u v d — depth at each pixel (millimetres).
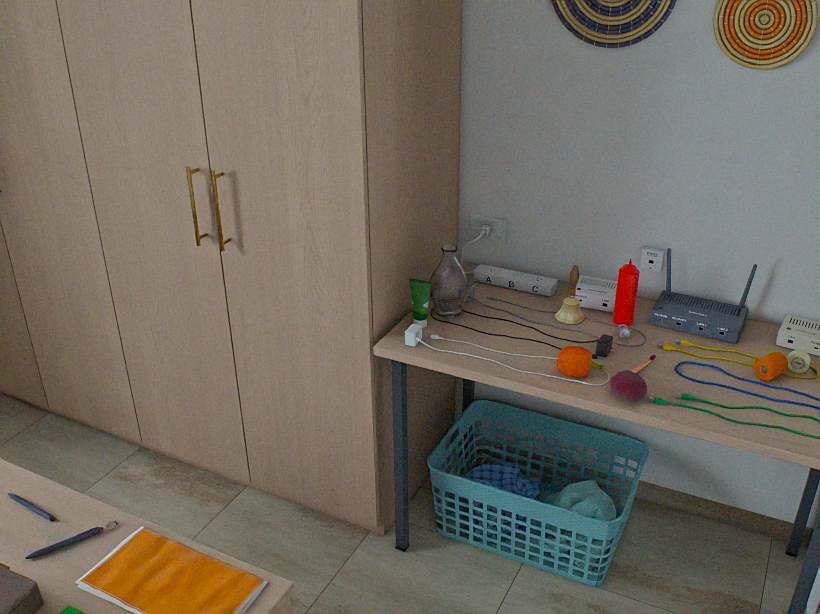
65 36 2209
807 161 2021
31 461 2896
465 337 2186
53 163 2455
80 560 1444
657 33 2056
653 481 2648
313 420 2408
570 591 2349
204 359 2518
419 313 2213
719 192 2157
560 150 2312
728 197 2151
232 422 2587
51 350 2891
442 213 2432
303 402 2395
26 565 1431
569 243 2424
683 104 2102
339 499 2509
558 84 2232
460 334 2200
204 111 2096
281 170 2064
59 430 3063
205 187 2208
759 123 2036
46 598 1364
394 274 2222
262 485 2657
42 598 1364
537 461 2726
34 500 1586
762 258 2178
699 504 2603
